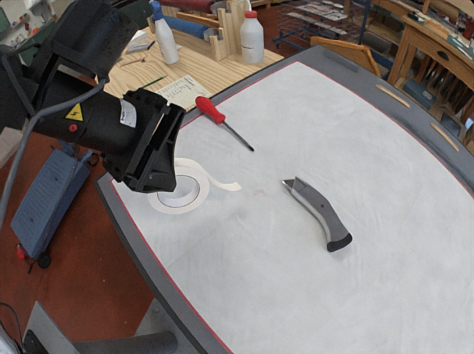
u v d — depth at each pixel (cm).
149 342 77.4
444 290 27.5
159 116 21.1
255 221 38.3
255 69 64.9
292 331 29.5
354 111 48.3
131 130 20.4
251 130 47.5
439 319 25.2
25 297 115.9
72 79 14.3
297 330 29.5
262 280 33.7
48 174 141.8
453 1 72.7
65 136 15.7
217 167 43.9
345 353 26.5
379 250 33.4
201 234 38.0
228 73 64.9
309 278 33.0
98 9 11.3
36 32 258.1
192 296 33.3
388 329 27.0
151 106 20.8
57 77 12.7
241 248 36.3
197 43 77.9
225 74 64.8
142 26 213.2
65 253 132.6
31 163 183.0
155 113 20.6
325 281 32.5
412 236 33.5
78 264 128.4
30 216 129.5
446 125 134.6
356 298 30.4
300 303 31.4
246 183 41.7
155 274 35.4
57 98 13.0
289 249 35.5
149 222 39.8
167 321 109.1
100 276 124.1
